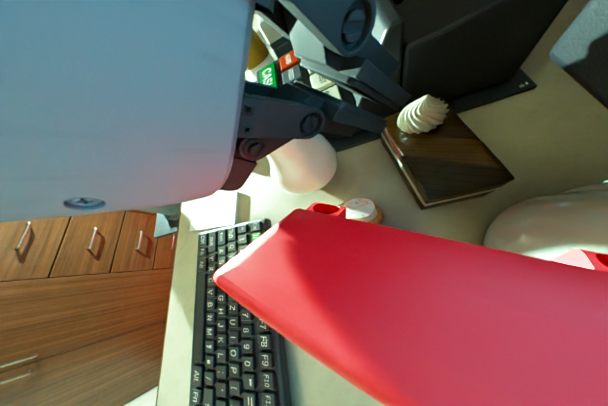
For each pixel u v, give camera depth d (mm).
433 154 143
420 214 171
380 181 196
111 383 842
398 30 121
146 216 1167
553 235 96
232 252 235
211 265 238
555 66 160
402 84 162
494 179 122
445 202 154
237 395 178
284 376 169
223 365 190
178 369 238
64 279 809
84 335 813
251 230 227
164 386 239
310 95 56
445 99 182
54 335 746
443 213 163
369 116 70
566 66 53
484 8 115
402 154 154
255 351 183
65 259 827
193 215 311
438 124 143
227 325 205
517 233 111
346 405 153
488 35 129
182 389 226
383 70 61
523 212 111
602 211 85
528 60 170
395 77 154
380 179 197
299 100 56
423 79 158
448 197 138
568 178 136
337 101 58
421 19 133
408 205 177
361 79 51
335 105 57
